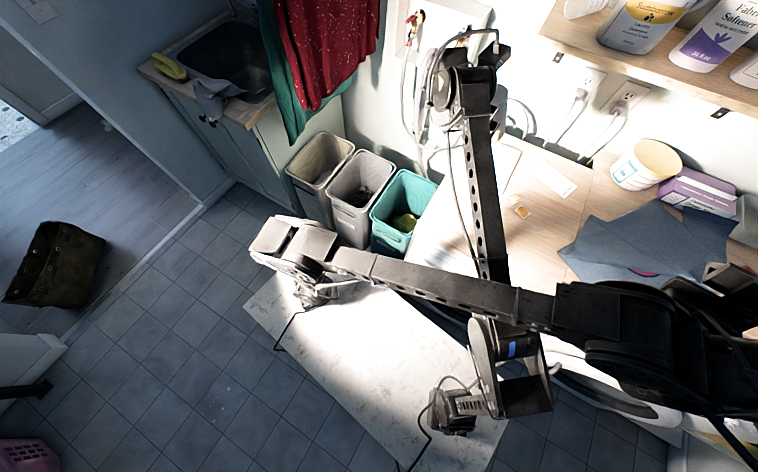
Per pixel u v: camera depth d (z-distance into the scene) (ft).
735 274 0.923
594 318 0.775
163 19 3.874
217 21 4.363
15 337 4.392
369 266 1.202
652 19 1.909
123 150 6.907
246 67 5.026
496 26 2.974
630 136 3.131
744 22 1.743
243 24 4.405
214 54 4.464
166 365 4.837
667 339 0.718
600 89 2.930
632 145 3.193
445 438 2.541
